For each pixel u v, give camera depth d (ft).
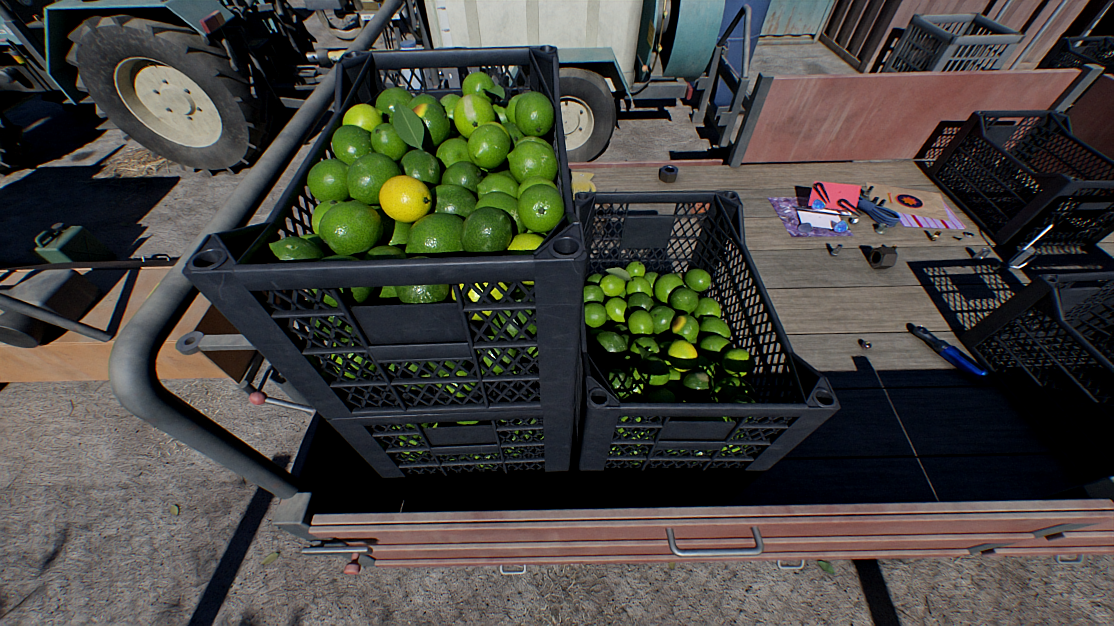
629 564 5.219
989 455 3.714
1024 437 3.783
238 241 1.385
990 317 4.151
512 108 2.234
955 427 3.854
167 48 8.737
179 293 1.560
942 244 5.455
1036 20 13.387
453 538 2.524
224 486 5.917
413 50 2.280
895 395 4.073
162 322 1.481
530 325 1.561
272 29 11.531
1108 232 5.168
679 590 5.035
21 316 5.544
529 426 2.101
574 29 9.152
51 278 5.891
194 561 5.321
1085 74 5.718
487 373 1.704
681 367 2.642
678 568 5.181
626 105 13.363
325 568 5.249
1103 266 5.149
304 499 2.231
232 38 10.426
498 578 5.145
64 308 5.891
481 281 1.250
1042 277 3.718
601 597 5.003
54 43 8.744
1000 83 5.856
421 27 5.099
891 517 2.186
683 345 2.651
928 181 6.370
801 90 5.892
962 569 5.125
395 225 1.727
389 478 2.572
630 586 5.071
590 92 9.457
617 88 10.136
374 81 2.361
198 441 1.647
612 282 3.281
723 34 10.641
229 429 6.466
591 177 6.534
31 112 13.768
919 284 5.011
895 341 4.483
